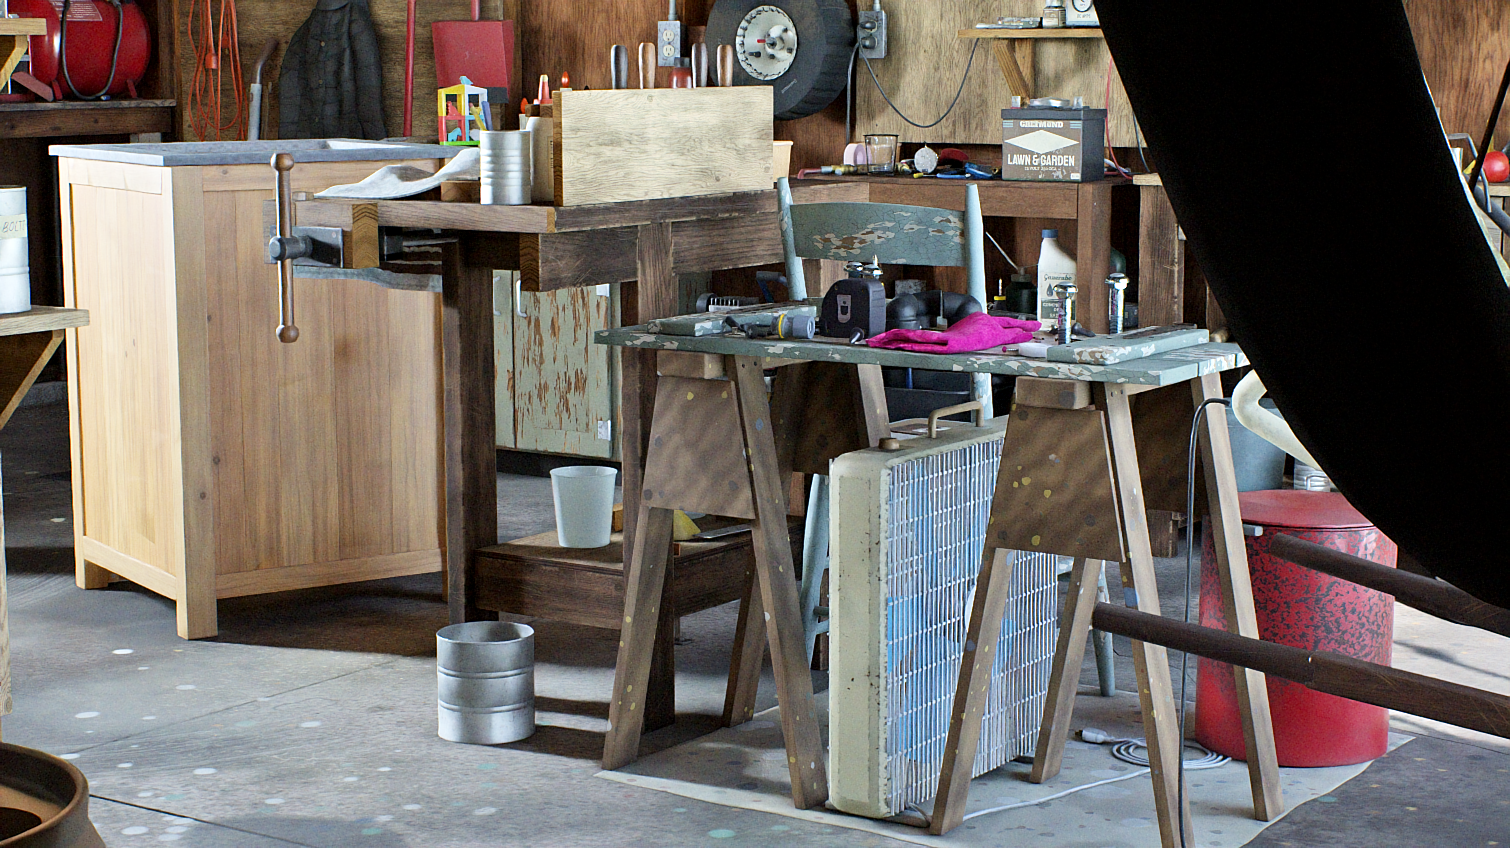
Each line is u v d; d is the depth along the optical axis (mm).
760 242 4379
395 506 5139
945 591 3771
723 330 3837
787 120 6506
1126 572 3461
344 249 4005
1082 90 6107
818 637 4637
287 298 4009
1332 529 3955
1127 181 5813
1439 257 419
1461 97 5706
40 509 6283
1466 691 2957
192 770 4019
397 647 4835
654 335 3806
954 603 3796
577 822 3745
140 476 5050
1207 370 3481
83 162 5150
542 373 6564
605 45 6998
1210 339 5542
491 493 4430
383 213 4050
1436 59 5727
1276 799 3763
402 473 5139
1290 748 4007
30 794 288
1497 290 441
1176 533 5659
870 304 3700
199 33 7694
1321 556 3523
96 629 4991
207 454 4874
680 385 3824
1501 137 5667
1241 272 418
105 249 5106
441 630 4240
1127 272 6211
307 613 5126
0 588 3144
